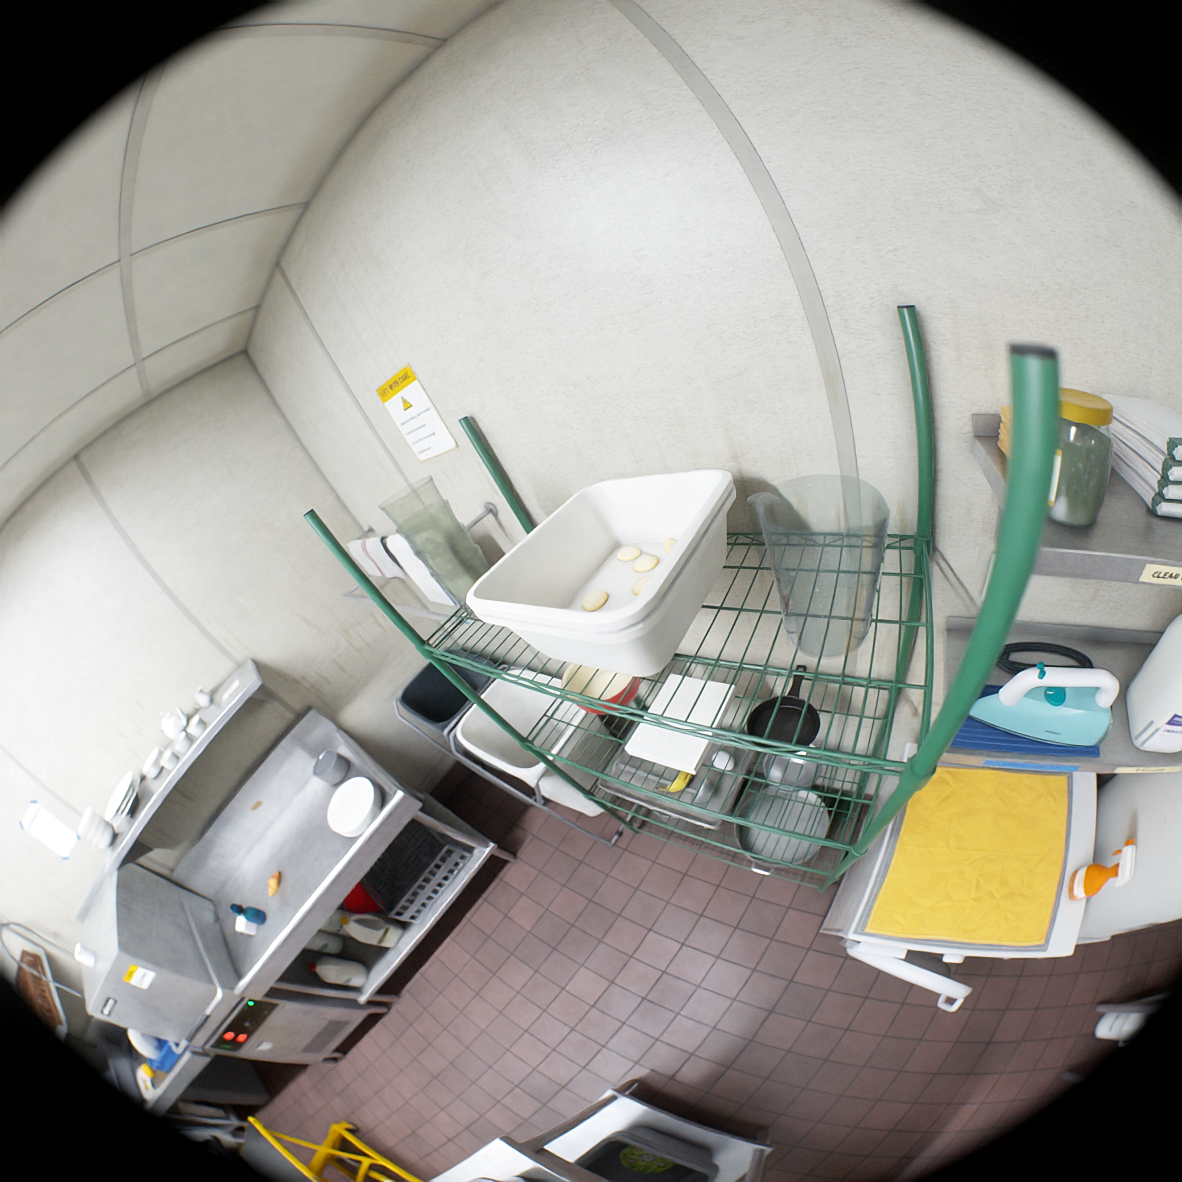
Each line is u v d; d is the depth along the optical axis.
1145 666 0.238
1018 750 0.371
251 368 1.167
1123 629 0.332
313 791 1.412
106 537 0.801
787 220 0.306
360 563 1.619
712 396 0.574
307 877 1.010
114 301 0.285
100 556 0.786
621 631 0.413
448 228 0.492
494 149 0.332
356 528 1.715
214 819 1.081
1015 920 0.299
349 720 1.717
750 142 0.227
